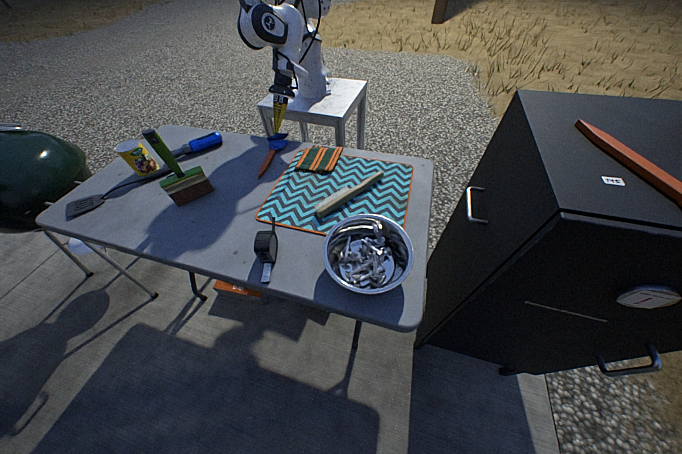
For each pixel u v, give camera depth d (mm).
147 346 1189
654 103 490
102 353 1178
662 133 425
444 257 895
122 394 1068
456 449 910
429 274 1101
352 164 820
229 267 595
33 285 1431
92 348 1194
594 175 367
